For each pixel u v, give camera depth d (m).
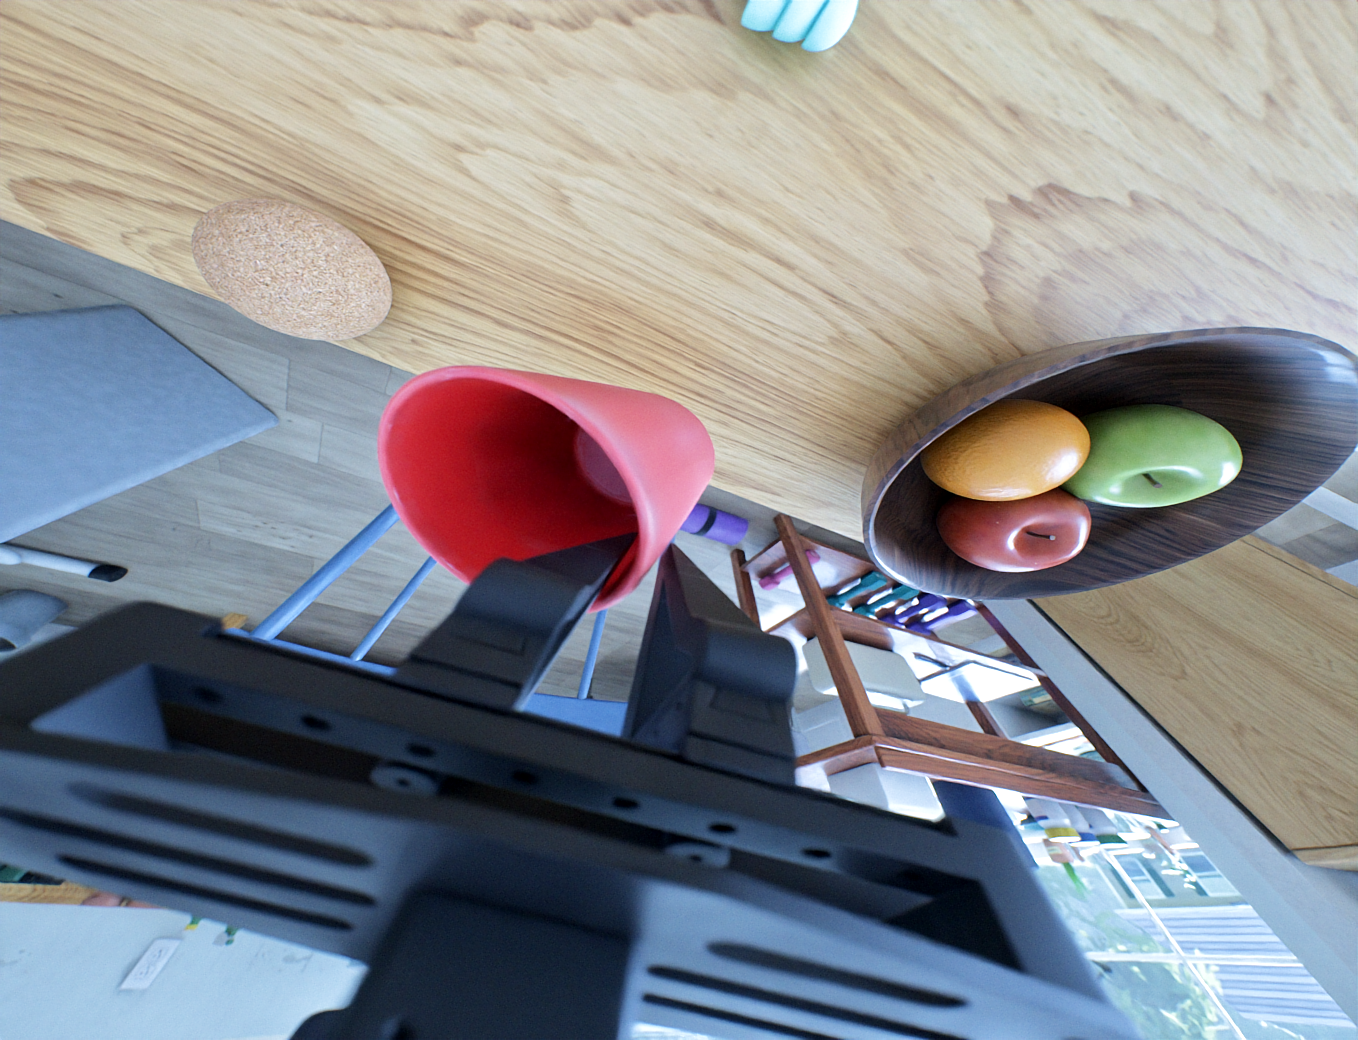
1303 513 1.239
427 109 0.172
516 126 0.175
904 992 0.052
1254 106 0.166
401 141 0.179
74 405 0.750
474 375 0.116
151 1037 1.220
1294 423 0.202
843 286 0.214
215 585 1.610
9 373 0.698
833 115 0.170
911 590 1.282
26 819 0.052
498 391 0.147
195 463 1.194
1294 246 0.198
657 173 0.184
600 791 0.061
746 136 0.175
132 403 0.823
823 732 2.176
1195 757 0.843
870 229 0.197
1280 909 0.691
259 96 0.170
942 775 0.669
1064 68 0.160
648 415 0.141
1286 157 0.176
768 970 0.050
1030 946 0.056
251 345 0.951
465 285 0.217
